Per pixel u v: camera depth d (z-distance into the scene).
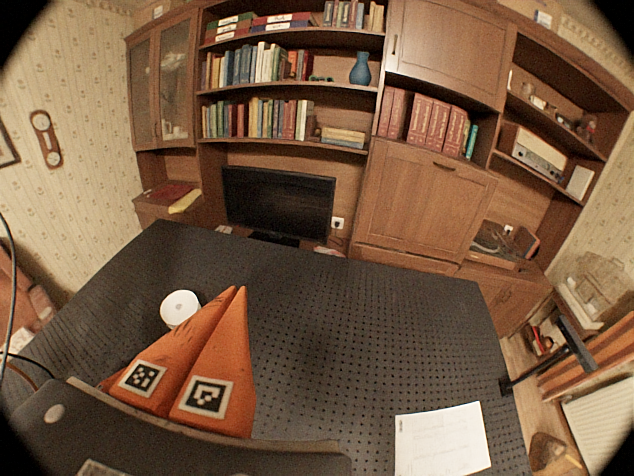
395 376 0.475
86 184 0.888
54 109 0.434
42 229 0.560
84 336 0.343
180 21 0.519
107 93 0.771
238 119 0.915
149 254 0.747
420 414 0.371
